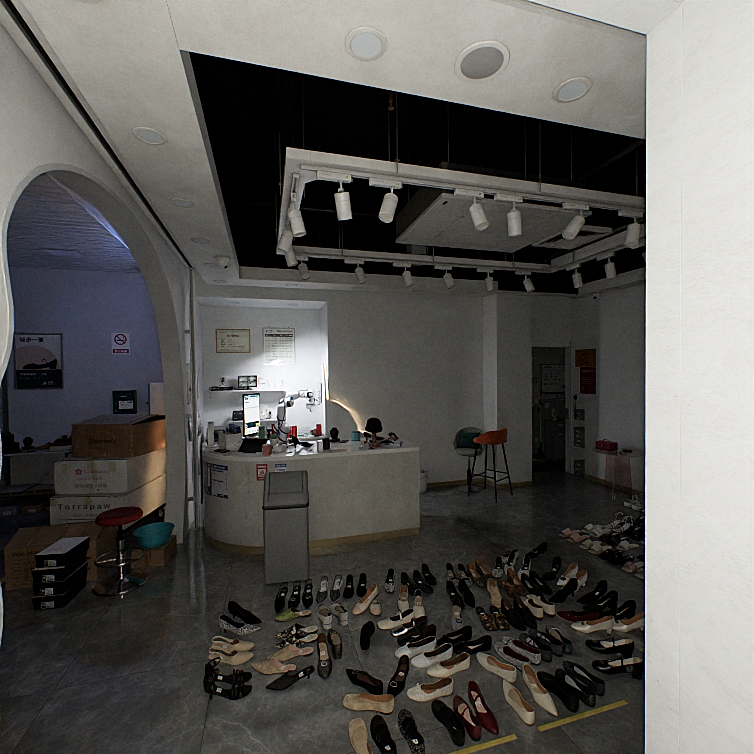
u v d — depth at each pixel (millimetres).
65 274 5343
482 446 5557
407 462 4014
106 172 2175
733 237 918
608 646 2376
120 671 2243
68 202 3282
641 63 1377
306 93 2907
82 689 2118
